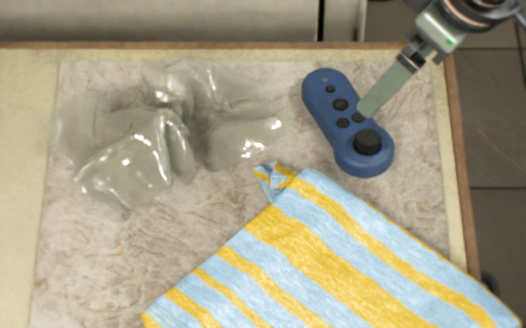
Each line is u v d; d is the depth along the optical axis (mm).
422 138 1394
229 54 1469
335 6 1610
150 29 1595
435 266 1282
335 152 1362
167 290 1278
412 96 1429
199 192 1350
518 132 2569
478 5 1118
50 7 1568
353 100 1396
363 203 1322
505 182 2495
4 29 1594
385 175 1364
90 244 1311
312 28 1594
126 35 1602
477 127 2577
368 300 1262
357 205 1318
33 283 1286
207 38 1606
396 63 1175
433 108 1419
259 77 1445
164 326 1238
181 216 1332
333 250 1298
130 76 1445
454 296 1253
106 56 1466
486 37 2722
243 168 1369
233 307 1254
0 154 1382
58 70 1454
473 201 2468
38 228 1325
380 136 1364
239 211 1336
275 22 1587
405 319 1250
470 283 1261
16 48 1474
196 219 1329
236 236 1301
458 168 1373
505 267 2380
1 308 1269
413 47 1154
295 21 1586
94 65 1455
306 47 1476
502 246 2407
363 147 1343
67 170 1366
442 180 1364
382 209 1338
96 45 1476
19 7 1568
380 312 1253
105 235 1317
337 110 1388
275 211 1317
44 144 1391
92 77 1444
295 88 1435
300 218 1310
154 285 1282
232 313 1251
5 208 1340
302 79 1443
